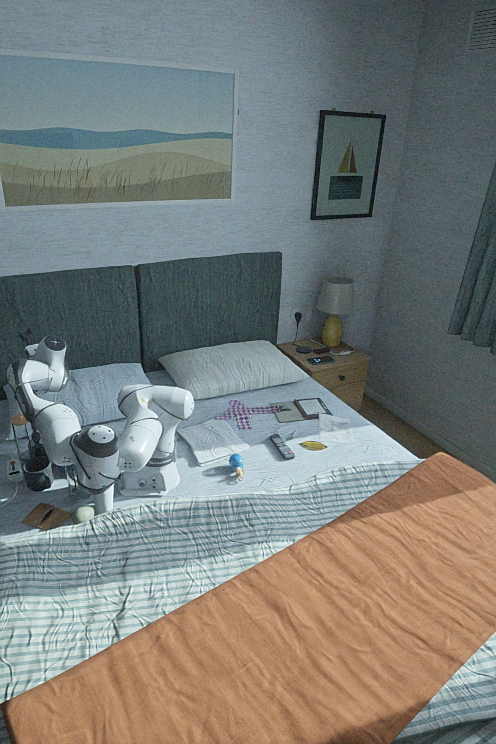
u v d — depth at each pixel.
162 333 2.509
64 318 2.232
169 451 1.661
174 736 0.940
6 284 2.057
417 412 3.118
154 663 1.078
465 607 1.233
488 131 2.313
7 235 2.042
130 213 2.245
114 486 1.723
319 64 2.351
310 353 2.872
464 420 2.790
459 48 2.353
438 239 2.712
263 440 2.008
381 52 2.475
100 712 0.976
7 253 2.072
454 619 1.201
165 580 1.299
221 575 1.321
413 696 1.025
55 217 2.101
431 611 1.222
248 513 1.505
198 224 2.425
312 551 1.390
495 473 2.651
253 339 2.797
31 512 1.578
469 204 2.491
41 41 1.800
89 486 1.326
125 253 2.316
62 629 1.152
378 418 3.247
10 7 1.710
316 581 1.297
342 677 1.060
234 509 1.511
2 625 1.143
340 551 1.394
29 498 1.647
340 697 1.011
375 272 3.125
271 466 1.856
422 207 2.767
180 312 2.502
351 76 2.457
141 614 1.203
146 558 1.358
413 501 1.592
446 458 1.788
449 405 2.870
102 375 2.178
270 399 2.309
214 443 1.948
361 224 2.903
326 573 1.322
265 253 2.605
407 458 1.932
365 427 2.125
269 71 2.254
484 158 2.362
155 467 1.663
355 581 1.301
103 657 1.084
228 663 1.085
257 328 2.776
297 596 1.253
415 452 2.915
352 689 1.032
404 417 3.217
